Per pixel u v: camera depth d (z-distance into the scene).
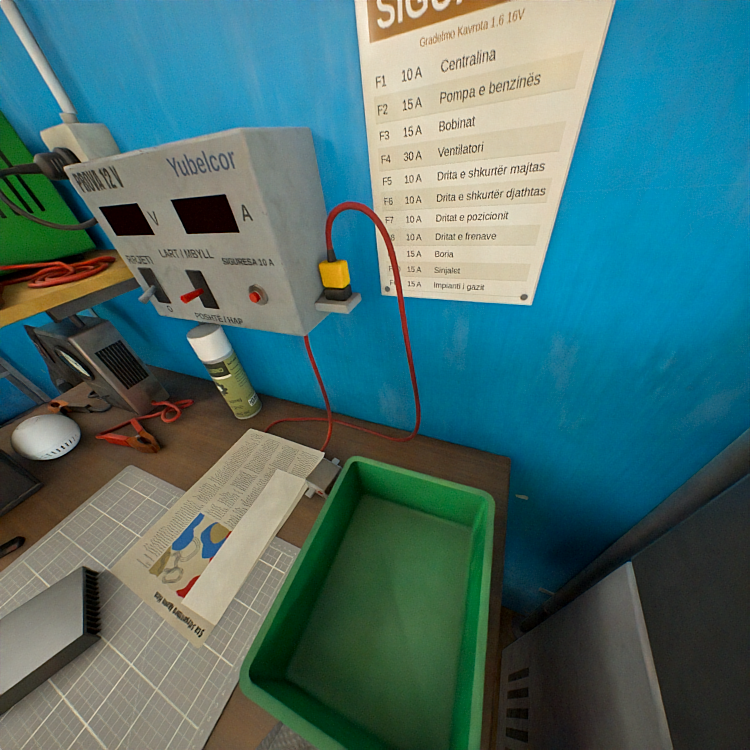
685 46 0.185
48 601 0.369
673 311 0.275
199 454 0.577
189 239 0.326
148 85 0.341
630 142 0.220
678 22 0.181
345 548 0.405
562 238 0.274
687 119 0.203
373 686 0.298
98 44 0.335
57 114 0.423
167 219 0.320
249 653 0.265
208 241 0.316
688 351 0.291
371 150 0.289
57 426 0.593
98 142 0.397
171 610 0.372
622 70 0.200
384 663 0.311
